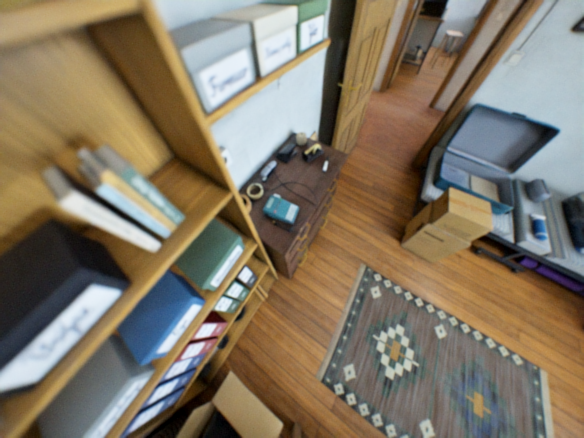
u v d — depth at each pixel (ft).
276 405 3.629
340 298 4.742
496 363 3.801
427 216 4.432
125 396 1.629
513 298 4.507
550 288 4.585
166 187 1.705
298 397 3.689
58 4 0.475
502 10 6.125
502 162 4.865
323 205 4.251
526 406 3.390
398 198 6.399
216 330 2.881
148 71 0.964
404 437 3.277
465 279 4.835
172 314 1.864
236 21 1.433
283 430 3.414
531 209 4.540
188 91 0.912
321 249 5.490
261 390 3.768
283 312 4.608
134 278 1.245
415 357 3.961
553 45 3.351
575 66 3.355
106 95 1.248
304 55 2.061
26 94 0.945
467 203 3.740
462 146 5.228
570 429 3.176
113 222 1.009
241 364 4.027
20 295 0.823
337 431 3.381
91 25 0.963
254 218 3.009
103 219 0.956
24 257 0.934
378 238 5.611
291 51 1.913
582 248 3.718
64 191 0.818
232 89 1.497
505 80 4.094
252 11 1.592
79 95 1.130
